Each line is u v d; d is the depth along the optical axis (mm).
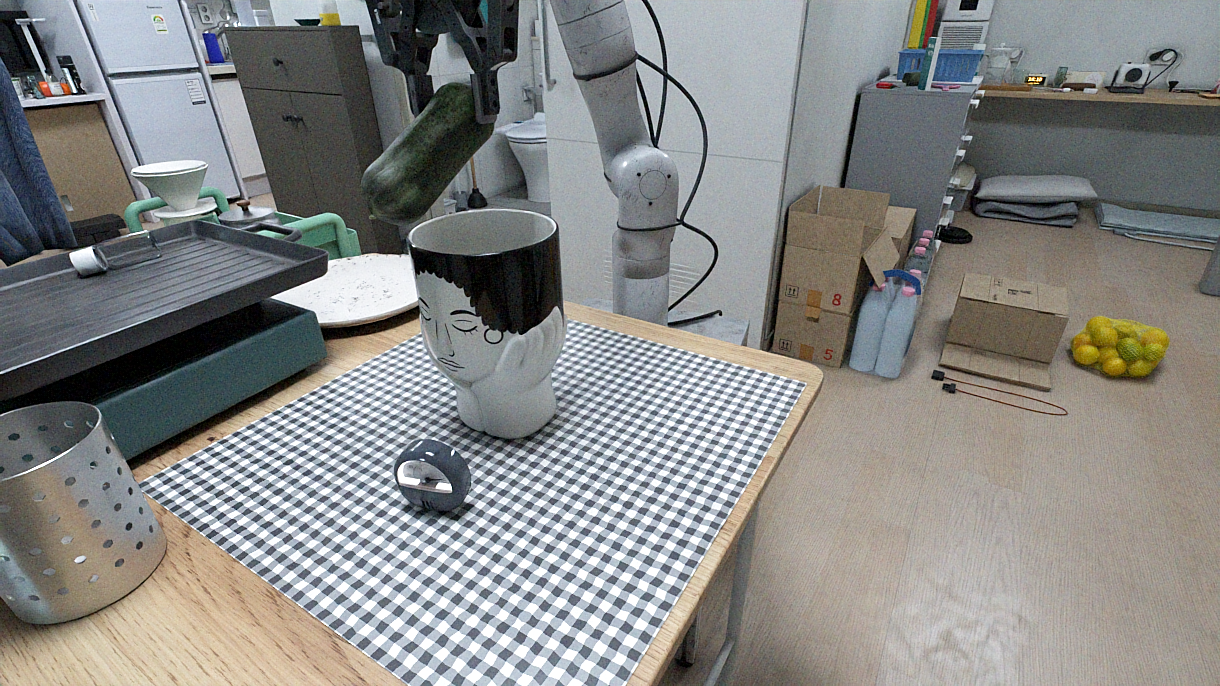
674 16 1807
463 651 409
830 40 1924
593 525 509
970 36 3475
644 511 522
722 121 1868
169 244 795
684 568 468
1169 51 3290
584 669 397
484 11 3638
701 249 2101
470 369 550
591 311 880
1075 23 3447
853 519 1482
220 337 650
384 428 633
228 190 4068
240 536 503
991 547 1399
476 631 423
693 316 1118
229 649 414
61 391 558
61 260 707
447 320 528
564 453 592
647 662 402
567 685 388
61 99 3233
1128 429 1784
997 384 2007
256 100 2760
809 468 1650
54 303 632
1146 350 1990
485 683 390
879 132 2470
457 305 517
